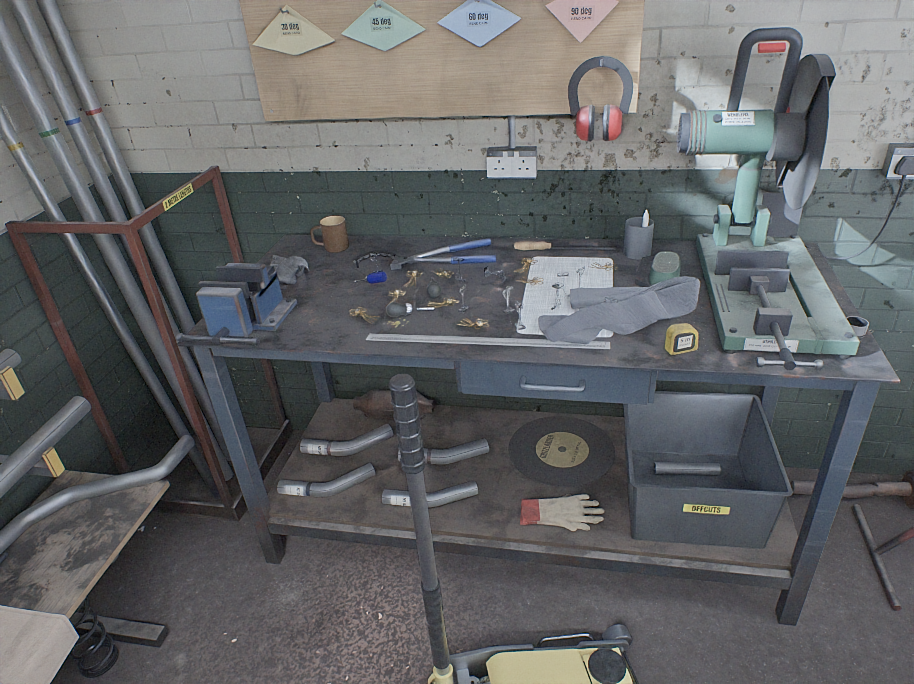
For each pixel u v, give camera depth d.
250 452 1.986
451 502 2.106
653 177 1.951
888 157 1.779
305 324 1.755
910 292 1.989
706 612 1.956
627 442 1.931
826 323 1.494
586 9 1.664
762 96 1.777
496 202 2.088
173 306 2.412
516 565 2.148
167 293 2.385
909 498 2.214
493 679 1.691
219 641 1.987
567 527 1.944
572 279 1.859
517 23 1.734
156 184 2.289
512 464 2.232
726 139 1.650
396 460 2.289
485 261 1.983
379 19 1.771
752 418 2.070
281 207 2.245
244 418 2.838
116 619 2.029
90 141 2.017
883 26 1.637
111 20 2.004
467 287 1.867
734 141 1.650
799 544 1.759
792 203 1.692
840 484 1.593
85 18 2.016
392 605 2.053
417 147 2.040
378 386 2.595
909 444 2.278
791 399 2.271
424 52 1.819
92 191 2.203
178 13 1.954
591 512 1.978
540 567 2.135
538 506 2.016
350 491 2.178
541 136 1.949
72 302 2.141
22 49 1.903
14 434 1.943
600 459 2.211
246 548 2.285
